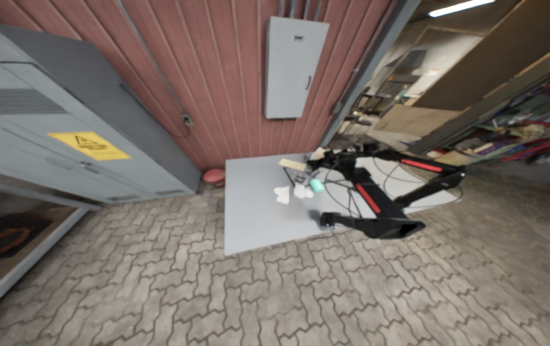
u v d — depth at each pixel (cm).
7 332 72.4
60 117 56.4
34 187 135.6
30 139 62.1
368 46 85.1
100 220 126.9
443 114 204.3
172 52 72.0
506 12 257.7
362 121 248.0
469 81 168.6
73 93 51.5
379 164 114.0
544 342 76.4
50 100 50.8
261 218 68.0
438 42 347.8
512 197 172.0
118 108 69.9
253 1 62.7
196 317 79.3
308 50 75.6
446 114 203.0
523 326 81.1
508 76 155.0
